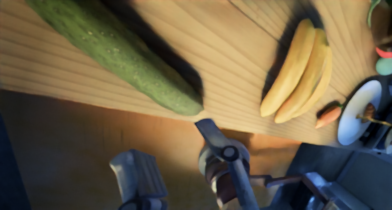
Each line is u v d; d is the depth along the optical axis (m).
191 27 0.150
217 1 0.151
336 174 2.771
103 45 0.101
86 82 0.130
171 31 0.143
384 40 0.238
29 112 0.202
